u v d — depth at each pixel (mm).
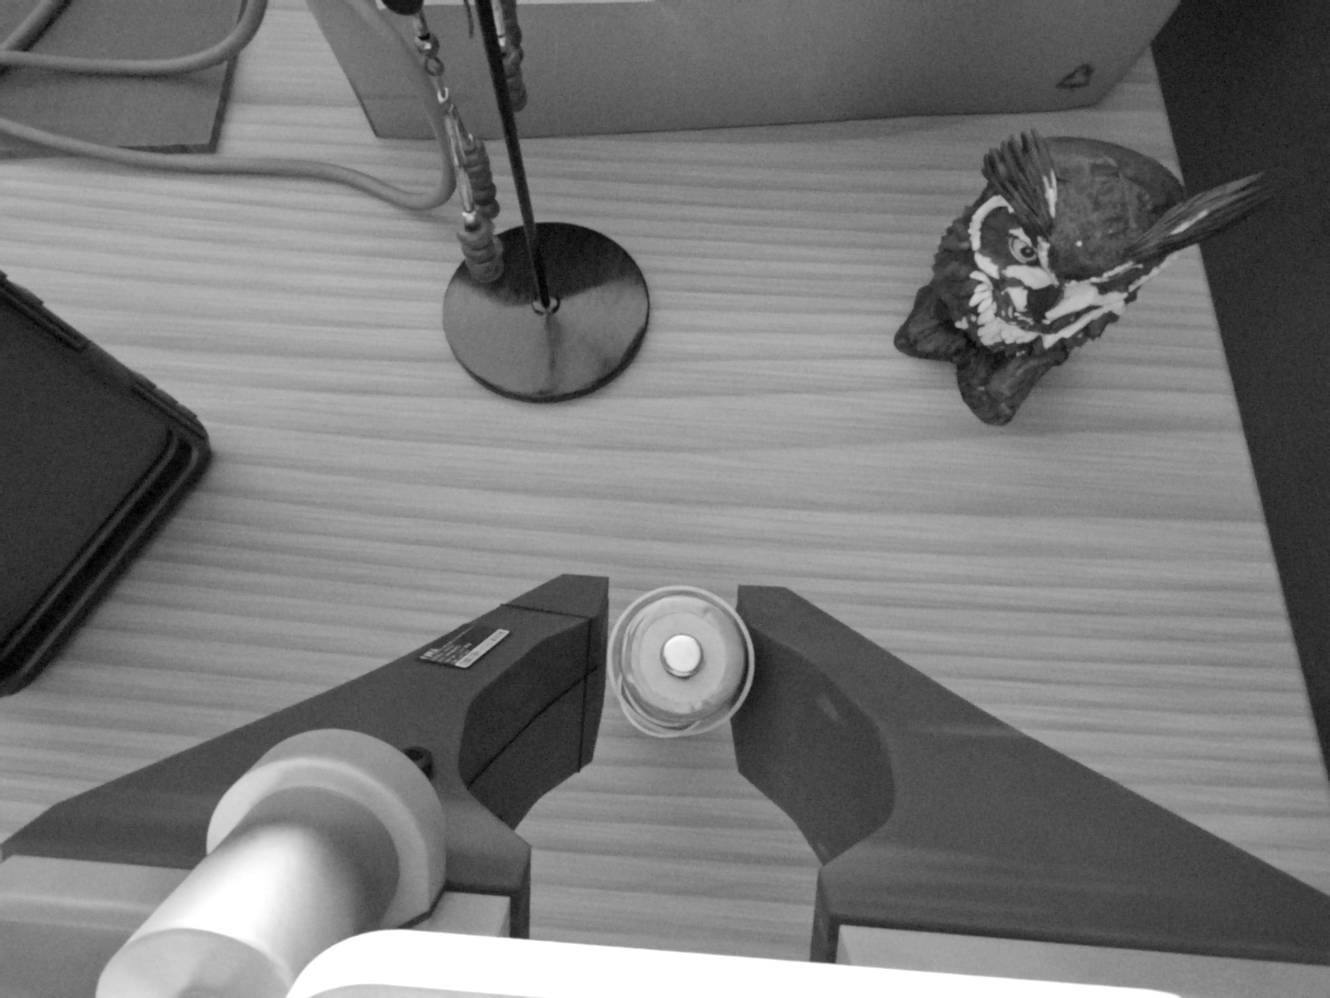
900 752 75
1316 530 198
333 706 80
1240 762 158
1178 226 134
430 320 200
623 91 208
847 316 200
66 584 171
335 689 83
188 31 236
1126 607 170
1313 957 51
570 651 106
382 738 74
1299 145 213
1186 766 158
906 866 58
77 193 218
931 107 222
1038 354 170
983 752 76
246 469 185
